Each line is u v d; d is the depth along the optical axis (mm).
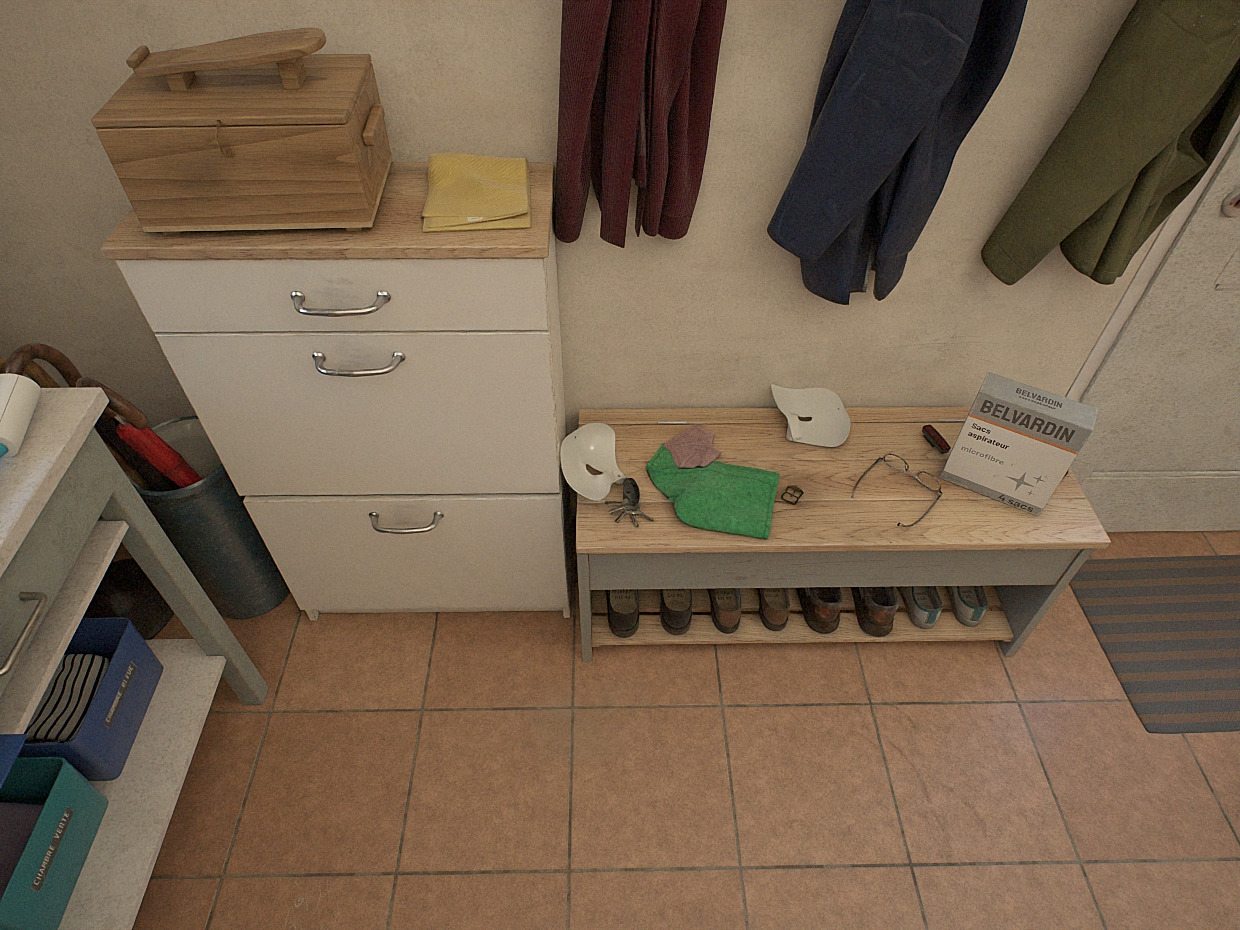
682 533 1479
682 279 1494
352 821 1573
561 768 1648
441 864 1520
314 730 1700
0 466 1031
